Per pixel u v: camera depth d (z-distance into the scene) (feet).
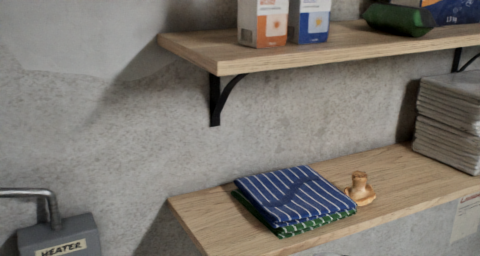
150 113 2.880
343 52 2.296
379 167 3.633
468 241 5.422
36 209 2.755
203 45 2.337
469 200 5.088
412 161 3.745
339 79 3.528
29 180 2.671
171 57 2.810
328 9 2.362
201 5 2.780
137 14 2.617
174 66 2.842
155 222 3.199
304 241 2.681
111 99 2.727
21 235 2.663
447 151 3.654
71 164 2.756
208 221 2.875
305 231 2.761
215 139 3.185
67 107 2.622
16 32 2.358
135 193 3.039
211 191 3.244
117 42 2.621
